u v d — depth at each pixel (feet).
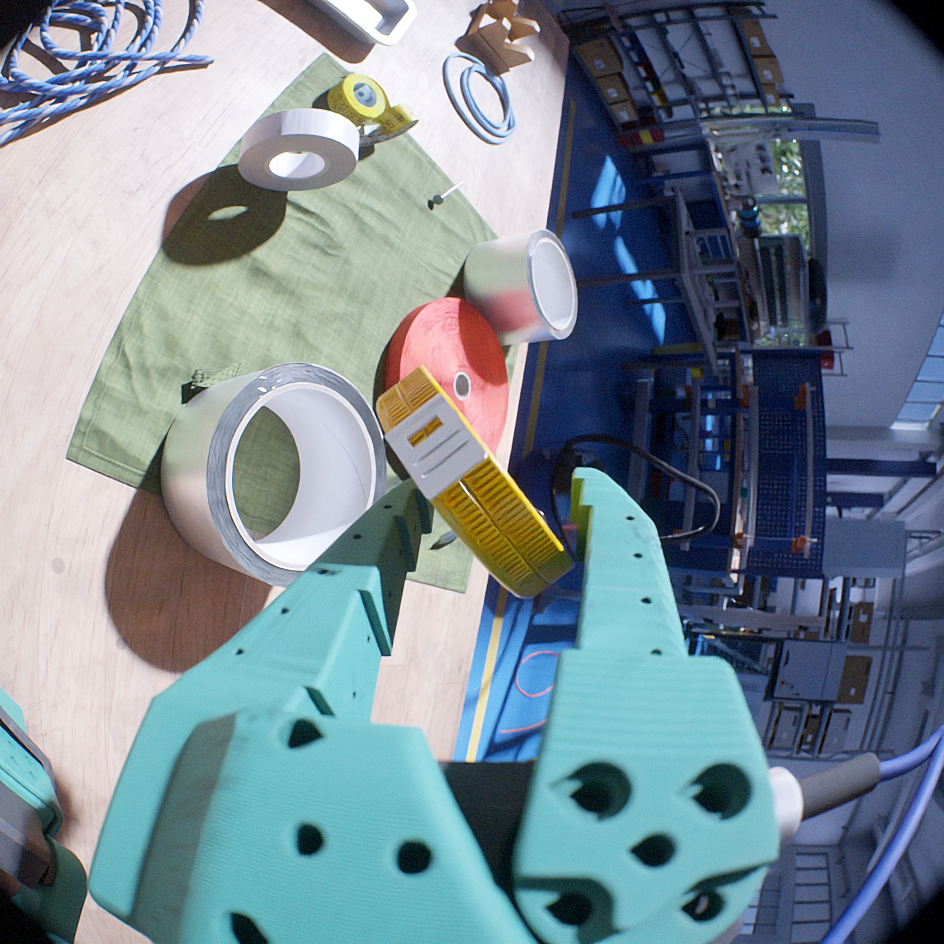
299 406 0.847
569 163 9.326
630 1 7.854
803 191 19.055
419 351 1.172
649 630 0.191
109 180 0.547
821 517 9.161
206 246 0.745
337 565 0.248
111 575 0.634
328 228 0.980
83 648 0.573
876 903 11.874
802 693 16.625
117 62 0.437
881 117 7.443
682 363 10.843
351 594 0.228
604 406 10.679
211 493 0.596
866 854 20.690
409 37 1.106
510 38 1.525
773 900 20.331
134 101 0.527
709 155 12.242
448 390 1.270
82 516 0.594
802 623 5.703
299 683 0.173
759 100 9.803
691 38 8.509
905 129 7.131
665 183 14.196
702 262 9.289
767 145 11.340
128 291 0.633
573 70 10.056
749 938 15.429
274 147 0.676
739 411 10.656
